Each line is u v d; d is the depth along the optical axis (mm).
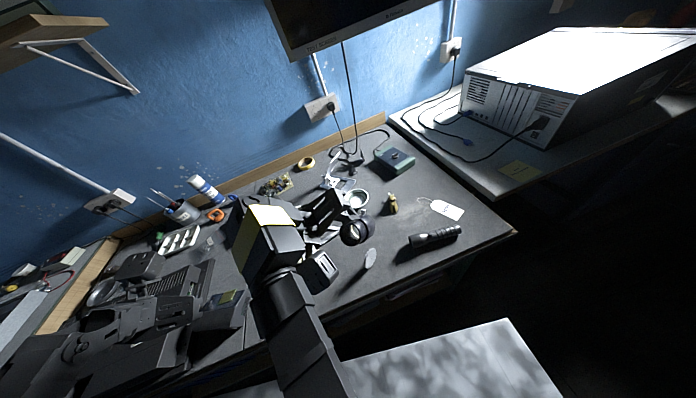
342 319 855
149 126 718
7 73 537
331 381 128
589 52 540
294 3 352
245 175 953
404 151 792
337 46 728
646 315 827
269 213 194
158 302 312
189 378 477
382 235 567
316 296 506
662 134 686
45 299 748
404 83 907
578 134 561
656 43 481
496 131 684
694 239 938
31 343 196
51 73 561
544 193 1171
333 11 371
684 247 930
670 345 759
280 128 873
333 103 807
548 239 1118
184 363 475
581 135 570
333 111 830
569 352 822
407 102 980
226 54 648
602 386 743
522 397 359
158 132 740
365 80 844
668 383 707
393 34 758
